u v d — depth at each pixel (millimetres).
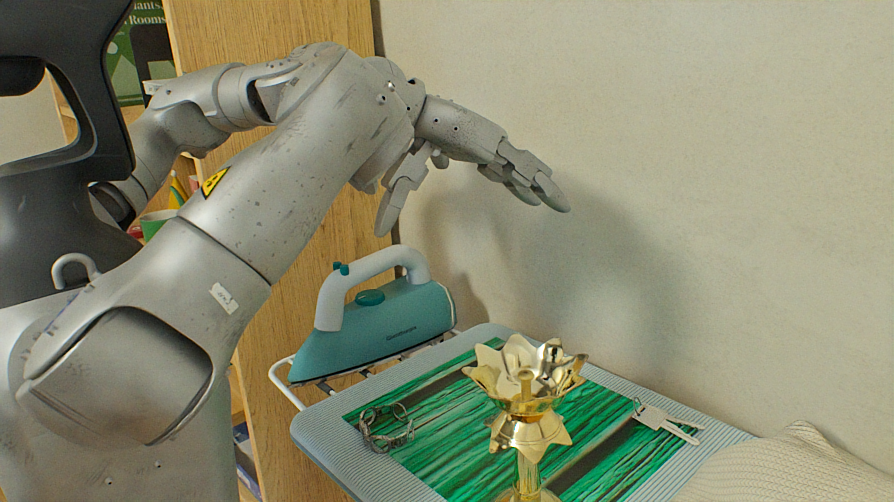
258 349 936
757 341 638
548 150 778
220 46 797
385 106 357
